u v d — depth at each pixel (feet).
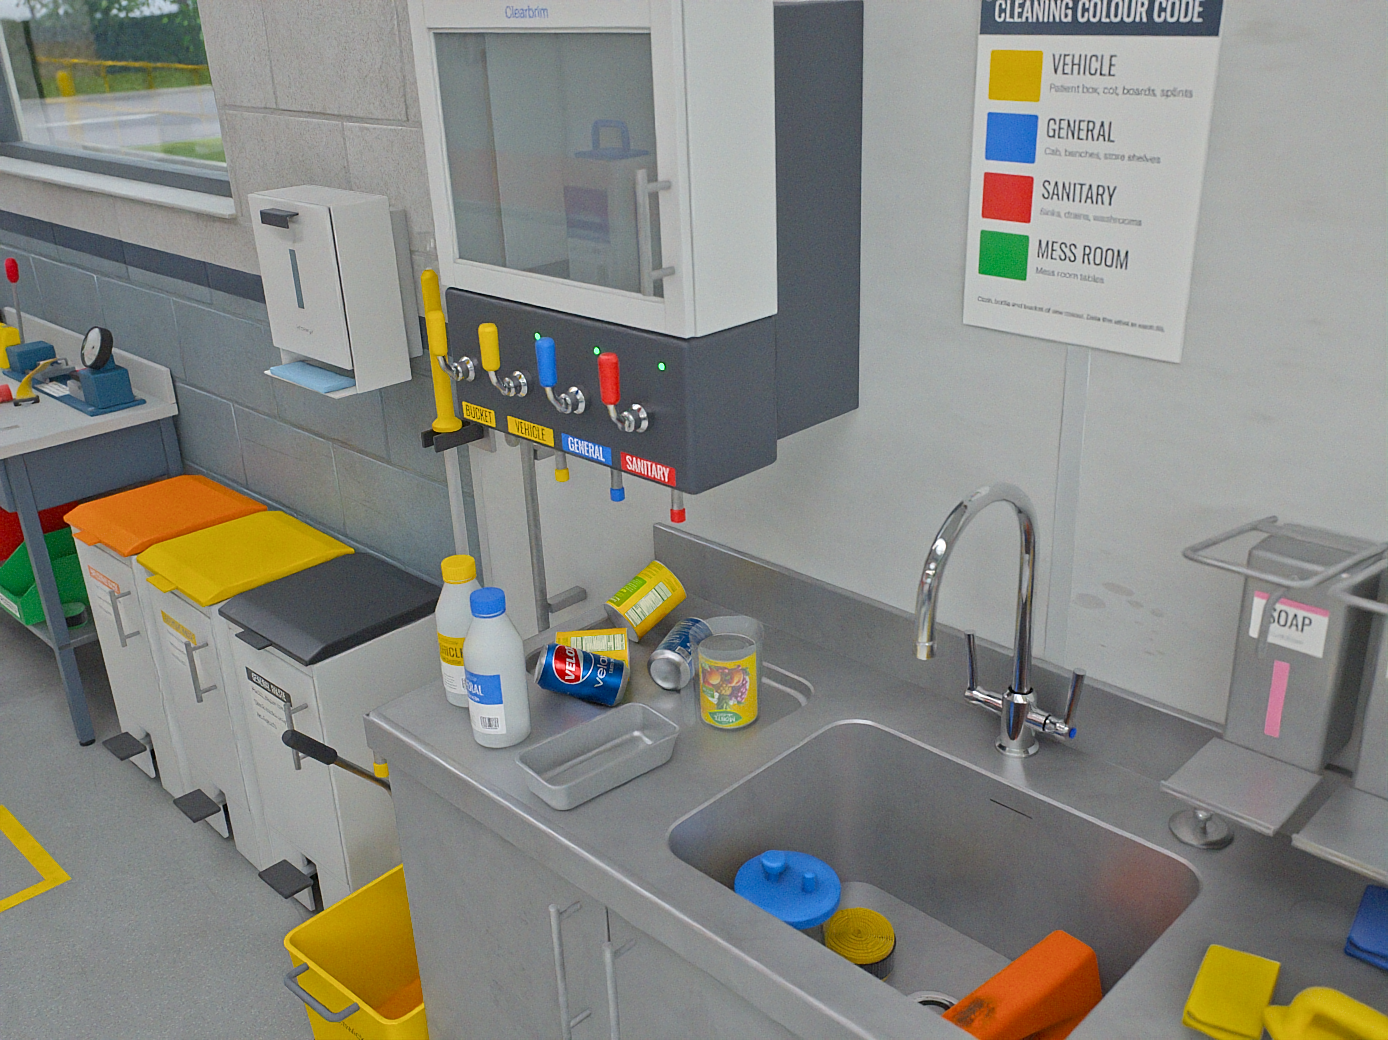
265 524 9.489
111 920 8.996
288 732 6.695
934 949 5.354
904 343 5.279
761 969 4.140
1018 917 5.175
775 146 4.762
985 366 5.036
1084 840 4.848
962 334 5.067
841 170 5.064
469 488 8.041
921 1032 3.871
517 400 5.439
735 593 6.413
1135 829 4.730
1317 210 4.009
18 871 9.546
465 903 5.696
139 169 10.750
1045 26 4.431
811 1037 4.053
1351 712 4.347
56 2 80.359
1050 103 4.502
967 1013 4.468
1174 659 4.843
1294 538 4.114
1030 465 5.029
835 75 4.900
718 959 4.289
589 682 5.684
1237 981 3.953
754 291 4.780
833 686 5.750
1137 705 4.950
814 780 5.461
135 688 10.101
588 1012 5.163
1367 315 4.000
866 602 5.799
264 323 9.326
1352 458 4.162
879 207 5.162
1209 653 4.733
